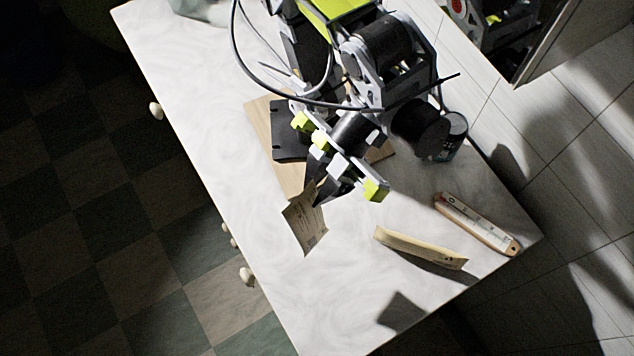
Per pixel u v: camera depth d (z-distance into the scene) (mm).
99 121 1858
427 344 1535
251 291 1604
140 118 1862
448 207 855
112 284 1615
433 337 1544
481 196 878
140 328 1559
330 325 792
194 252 1656
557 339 1050
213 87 972
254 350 1532
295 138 905
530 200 874
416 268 828
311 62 716
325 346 779
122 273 1629
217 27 1031
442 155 875
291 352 1529
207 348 1534
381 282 819
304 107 776
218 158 910
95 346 1538
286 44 698
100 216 1708
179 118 945
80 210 1717
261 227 858
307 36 684
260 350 1531
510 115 800
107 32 1469
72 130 1844
